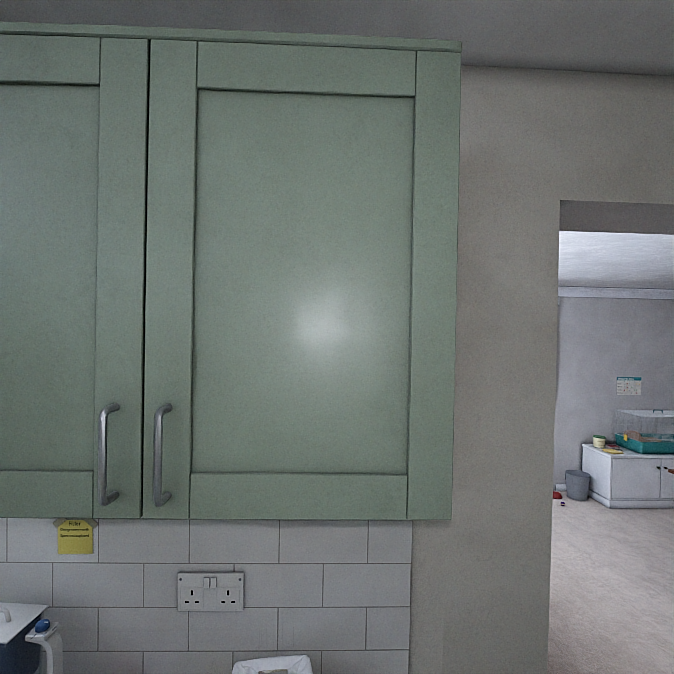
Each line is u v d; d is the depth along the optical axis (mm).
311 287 586
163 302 572
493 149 901
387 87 580
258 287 583
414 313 585
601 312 4549
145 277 577
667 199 916
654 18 751
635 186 913
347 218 587
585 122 908
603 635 2297
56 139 571
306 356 587
